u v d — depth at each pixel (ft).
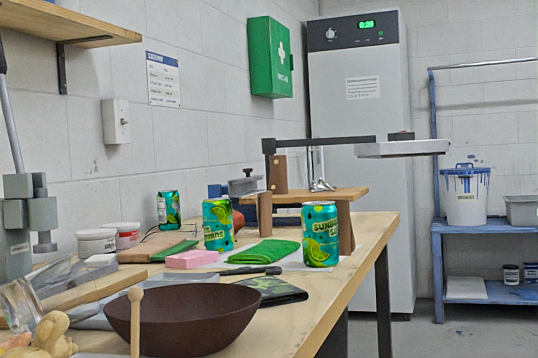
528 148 12.219
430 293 12.993
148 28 5.747
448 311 11.882
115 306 2.201
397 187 11.145
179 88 6.335
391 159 11.151
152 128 5.743
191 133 6.596
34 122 4.124
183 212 6.322
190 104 6.602
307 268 3.392
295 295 2.770
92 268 3.467
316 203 3.548
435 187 12.719
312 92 11.550
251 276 3.274
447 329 10.757
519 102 12.224
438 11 12.617
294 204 5.431
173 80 6.205
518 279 12.022
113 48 5.133
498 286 11.918
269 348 2.070
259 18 8.494
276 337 2.187
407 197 11.191
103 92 4.958
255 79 8.564
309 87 11.566
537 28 12.043
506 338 10.101
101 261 3.712
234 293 2.360
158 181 5.816
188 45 6.614
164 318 2.335
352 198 4.881
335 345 8.586
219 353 2.047
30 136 4.080
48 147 4.256
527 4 12.076
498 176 12.428
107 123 4.902
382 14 11.068
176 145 6.226
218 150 7.334
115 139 4.887
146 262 3.827
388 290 5.864
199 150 6.785
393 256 11.240
